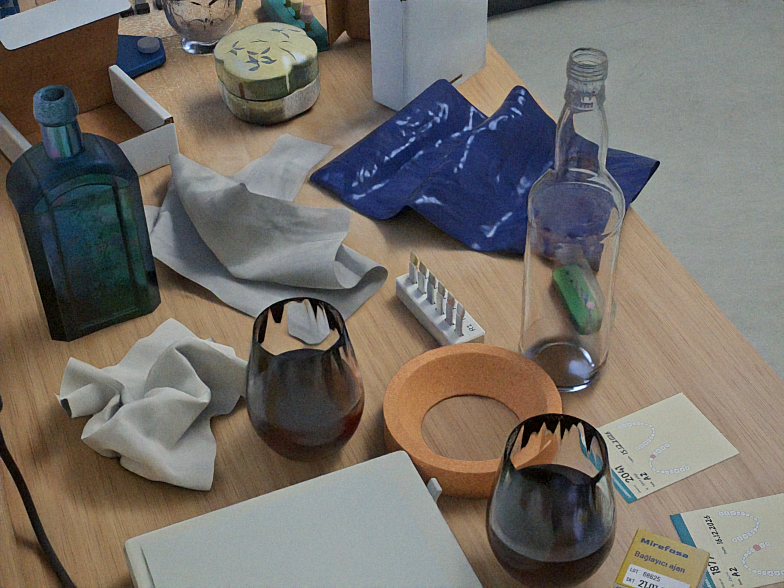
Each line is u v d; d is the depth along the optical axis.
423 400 1.088
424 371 1.090
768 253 2.464
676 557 0.884
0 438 0.955
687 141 2.731
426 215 1.234
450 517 1.008
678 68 2.936
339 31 1.506
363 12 1.498
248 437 1.073
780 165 2.664
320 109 1.419
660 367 1.122
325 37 1.496
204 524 0.963
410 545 0.942
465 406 1.093
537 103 1.340
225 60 1.375
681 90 2.871
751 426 1.070
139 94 1.364
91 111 1.420
